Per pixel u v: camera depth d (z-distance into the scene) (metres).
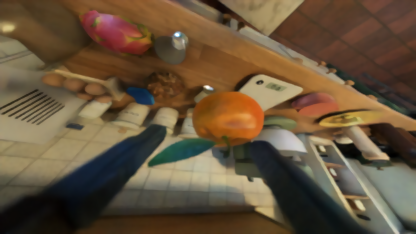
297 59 0.338
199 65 0.275
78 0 0.180
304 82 0.294
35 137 0.350
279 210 0.591
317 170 0.527
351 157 1.117
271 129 0.458
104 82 0.308
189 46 0.233
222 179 0.576
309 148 0.588
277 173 0.053
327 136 0.656
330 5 0.659
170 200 0.452
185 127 0.520
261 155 0.069
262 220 0.457
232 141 0.084
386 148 0.853
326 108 0.317
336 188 0.461
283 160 0.057
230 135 0.076
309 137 0.636
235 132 0.073
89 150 0.457
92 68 0.319
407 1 0.617
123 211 0.394
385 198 0.954
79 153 0.440
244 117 0.072
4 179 0.342
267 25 0.256
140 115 0.467
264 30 0.266
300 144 0.396
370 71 1.026
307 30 0.782
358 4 0.645
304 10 0.689
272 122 0.478
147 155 0.059
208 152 0.640
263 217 0.488
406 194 0.884
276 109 0.431
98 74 0.340
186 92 0.383
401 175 0.929
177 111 0.517
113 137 0.516
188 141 0.068
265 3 0.223
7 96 0.261
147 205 0.419
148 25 0.204
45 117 0.355
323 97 0.303
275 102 0.365
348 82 0.549
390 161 0.995
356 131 0.476
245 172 0.484
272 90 0.313
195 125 0.085
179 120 0.639
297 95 0.344
